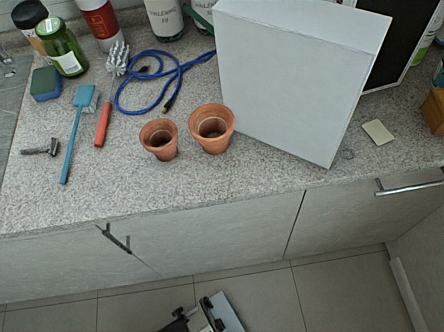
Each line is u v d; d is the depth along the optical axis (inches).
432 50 30.49
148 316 53.48
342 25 16.46
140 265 42.37
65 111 30.73
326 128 21.29
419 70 29.34
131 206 24.95
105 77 32.61
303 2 17.72
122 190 25.75
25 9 30.11
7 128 30.21
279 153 26.17
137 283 51.58
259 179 25.14
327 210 34.04
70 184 26.48
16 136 29.71
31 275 39.70
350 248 56.16
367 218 38.74
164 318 53.11
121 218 25.24
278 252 46.79
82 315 54.44
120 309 54.43
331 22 16.65
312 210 33.35
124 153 27.57
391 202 34.93
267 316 51.89
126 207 24.95
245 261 48.67
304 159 25.68
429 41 27.23
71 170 27.18
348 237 45.32
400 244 50.66
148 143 25.14
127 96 30.96
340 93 18.24
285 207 31.46
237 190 24.83
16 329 54.12
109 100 29.99
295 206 31.62
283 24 16.90
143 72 32.45
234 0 18.37
